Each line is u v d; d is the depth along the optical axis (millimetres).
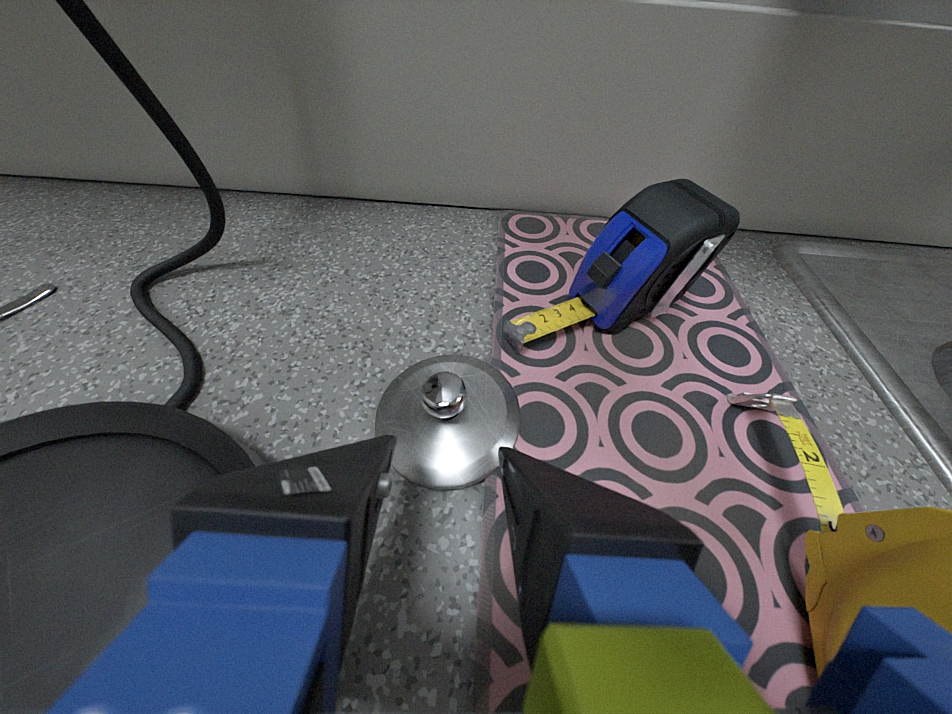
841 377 177
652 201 149
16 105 221
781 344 189
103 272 202
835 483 139
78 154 246
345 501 53
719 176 227
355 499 55
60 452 121
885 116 191
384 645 105
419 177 243
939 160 207
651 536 56
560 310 181
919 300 214
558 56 182
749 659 104
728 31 168
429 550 122
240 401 154
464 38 179
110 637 92
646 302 170
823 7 167
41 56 197
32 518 108
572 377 166
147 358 166
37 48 194
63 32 187
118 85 208
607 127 208
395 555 120
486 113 207
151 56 194
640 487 135
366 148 229
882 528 92
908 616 52
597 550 55
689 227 139
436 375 134
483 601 111
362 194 257
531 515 73
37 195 251
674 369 171
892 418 163
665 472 139
